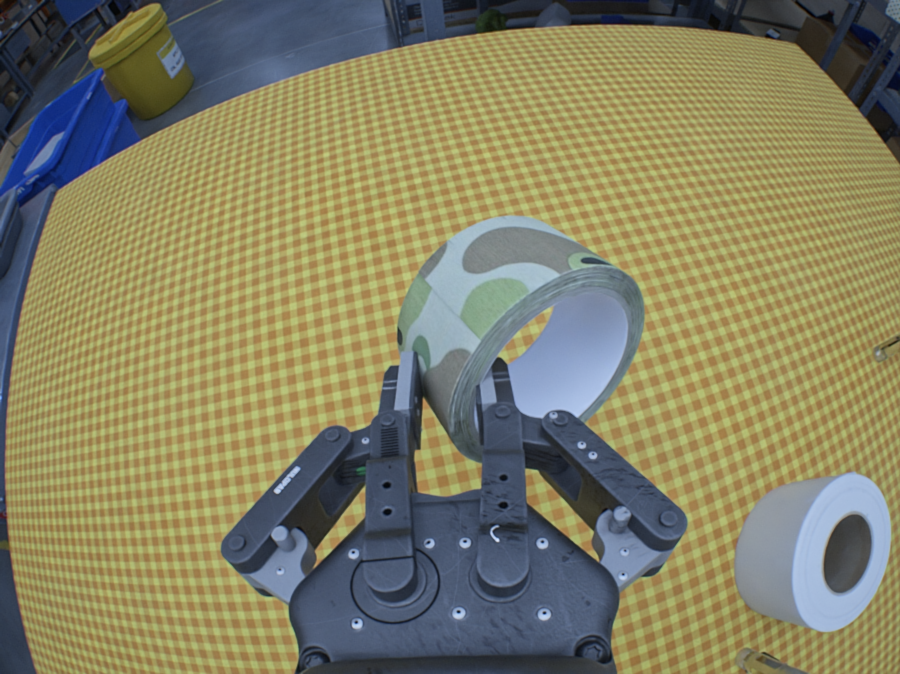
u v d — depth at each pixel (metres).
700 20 1.477
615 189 0.515
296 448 0.420
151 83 1.635
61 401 0.458
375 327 0.464
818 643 0.278
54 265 0.562
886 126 1.287
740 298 0.447
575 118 0.570
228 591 0.363
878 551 0.227
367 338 0.460
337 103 0.619
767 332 0.429
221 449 0.423
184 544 0.383
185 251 0.530
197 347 0.472
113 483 0.411
